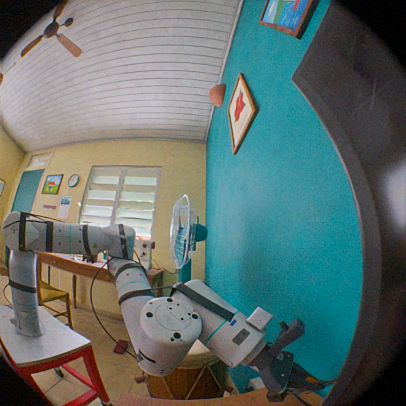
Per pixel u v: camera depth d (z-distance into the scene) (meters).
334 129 0.052
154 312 0.194
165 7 0.477
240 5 0.430
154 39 0.839
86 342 0.301
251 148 0.689
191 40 0.893
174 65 1.182
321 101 0.056
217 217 1.341
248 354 0.159
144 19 0.576
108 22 0.471
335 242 0.230
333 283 0.211
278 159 0.466
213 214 1.522
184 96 1.606
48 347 0.151
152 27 0.692
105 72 1.090
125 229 0.497
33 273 0.270
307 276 0.296
